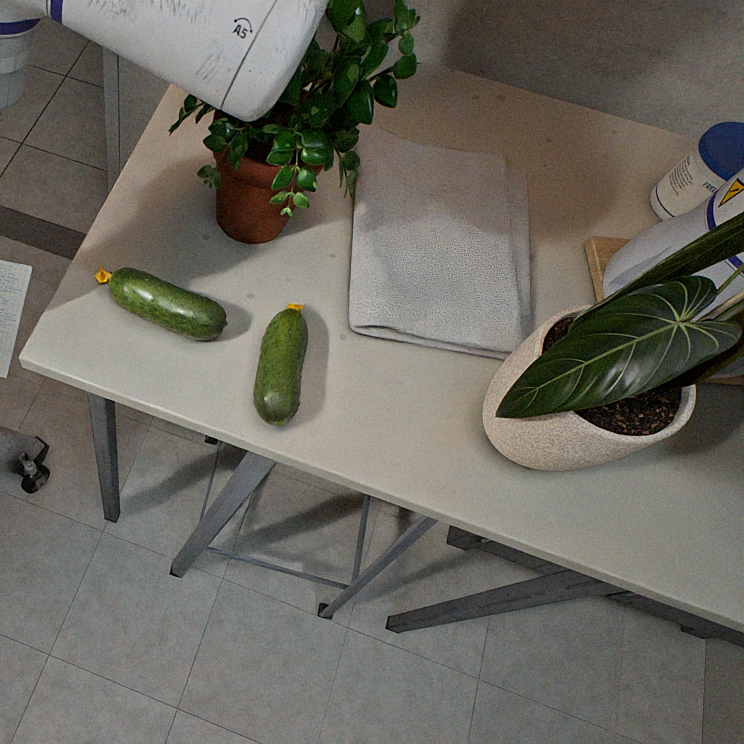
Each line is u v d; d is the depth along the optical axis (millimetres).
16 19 333
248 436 600
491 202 696
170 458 1389
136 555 1303
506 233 679
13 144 1729
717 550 574
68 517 1329
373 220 664
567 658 1256
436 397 624
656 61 753
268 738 1180
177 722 1184
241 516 1344
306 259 684
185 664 1225
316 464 592
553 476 596
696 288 390
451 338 634
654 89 780
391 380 629
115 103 1105
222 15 298
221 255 681
